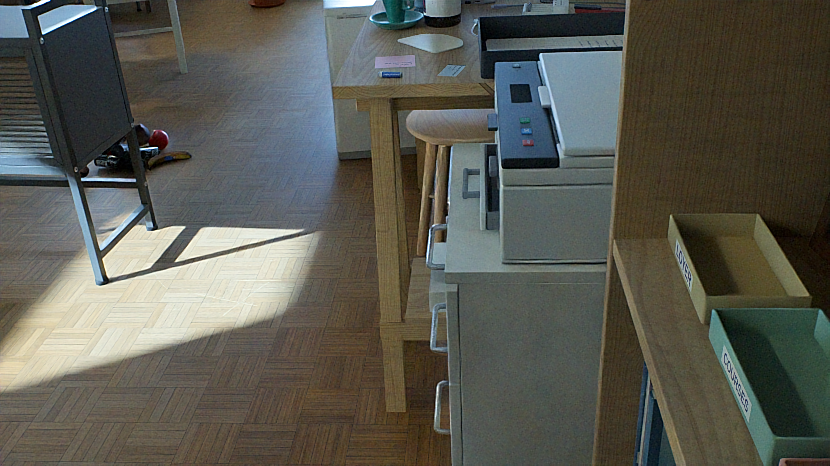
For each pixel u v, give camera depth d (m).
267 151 3.134
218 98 3.743
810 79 0.718
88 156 2.197
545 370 1.096
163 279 2.307
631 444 0.930
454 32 1.704
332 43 2.812
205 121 3.472
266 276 2.295
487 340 1.079
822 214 0.751
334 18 2.773
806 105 0.729
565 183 0.980
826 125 0.737
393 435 1.694
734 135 0.747
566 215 1.000
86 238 2.228
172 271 2.345
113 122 2.321
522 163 0.971
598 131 0.999
